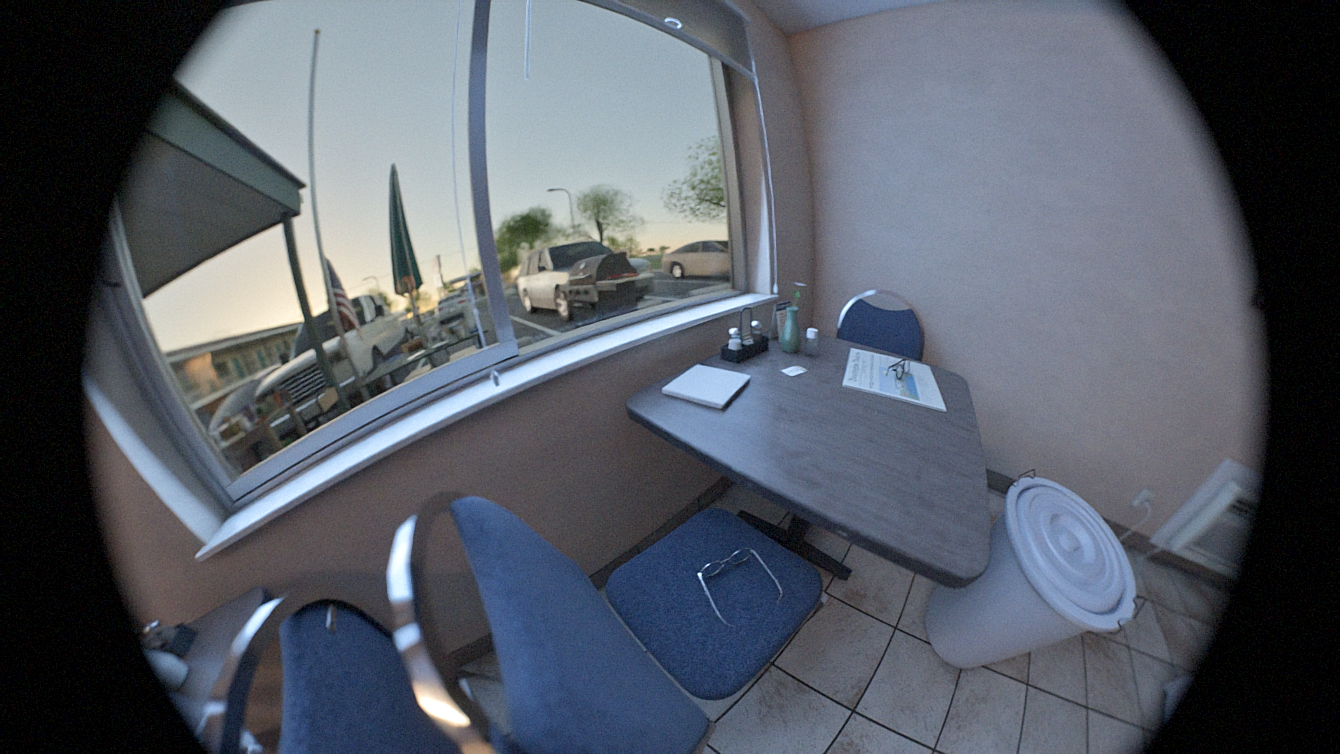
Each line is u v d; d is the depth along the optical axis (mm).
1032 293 489
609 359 653
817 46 577
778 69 677
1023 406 643
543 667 114
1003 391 727
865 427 455
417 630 71
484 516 236
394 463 344
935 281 869
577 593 310
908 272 961
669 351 780
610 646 233
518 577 202
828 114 815
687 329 803
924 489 297
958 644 305
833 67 618
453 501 222
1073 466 402
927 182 679
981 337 767
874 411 494
